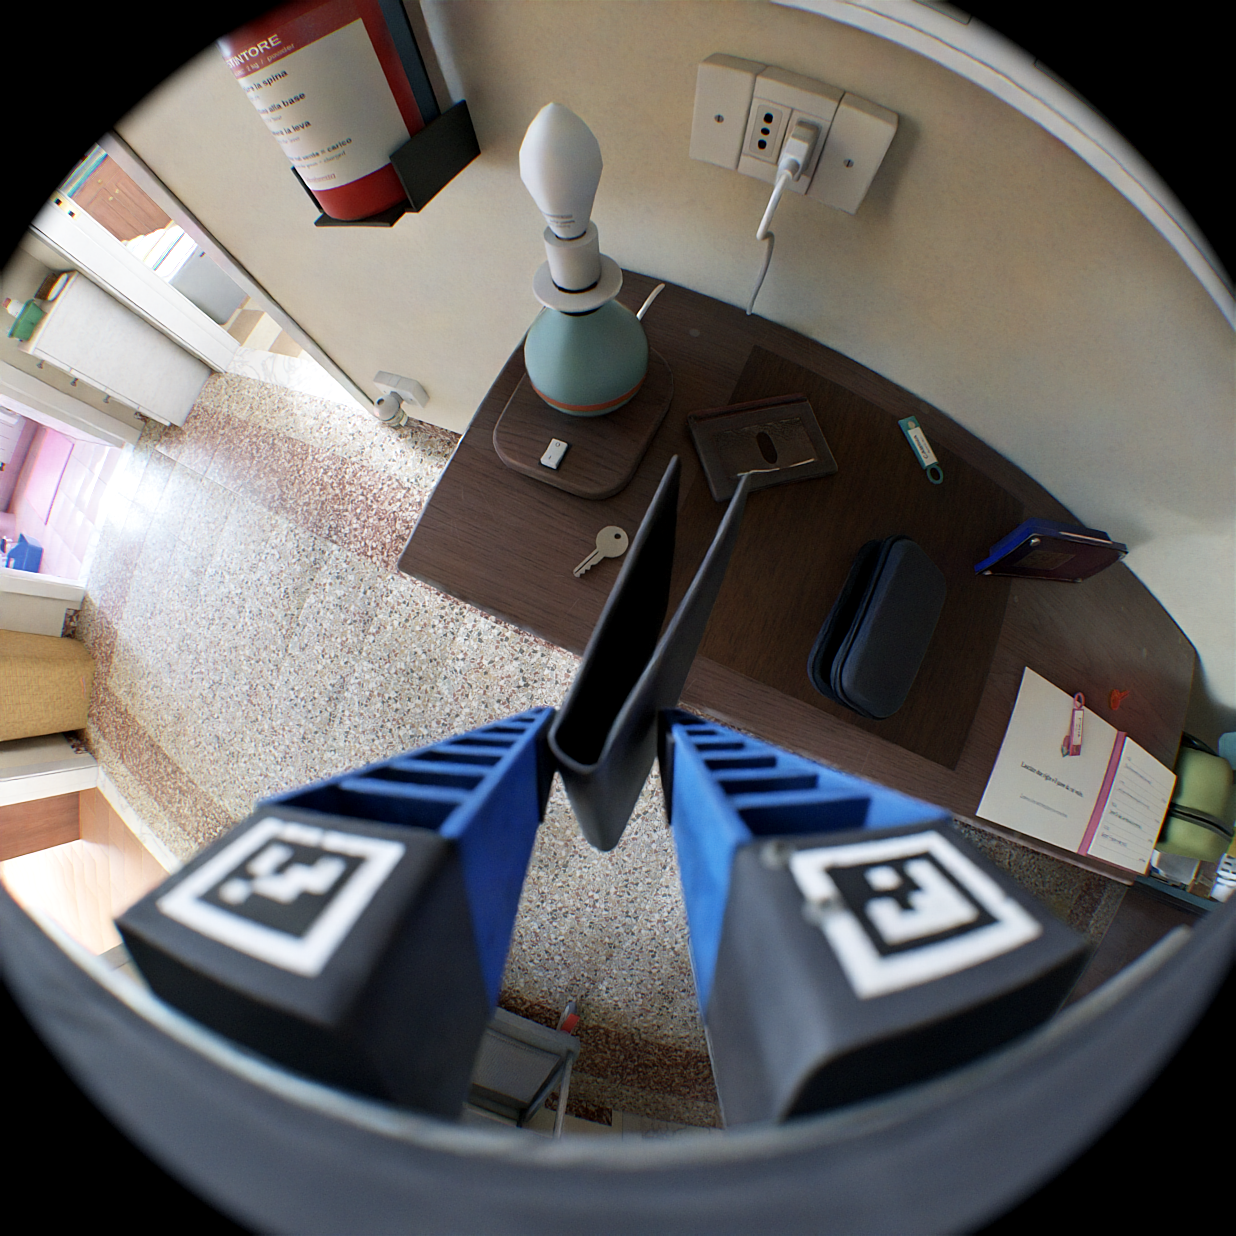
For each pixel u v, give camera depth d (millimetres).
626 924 1096
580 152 124
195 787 1150
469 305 528
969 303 231
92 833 1148
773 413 345
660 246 332
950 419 354
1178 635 327
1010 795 325
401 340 691
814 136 148
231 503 1212
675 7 102
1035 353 228
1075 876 1040
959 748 332
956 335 267
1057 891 1041
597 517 354
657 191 269
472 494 358
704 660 345
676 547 349
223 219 369
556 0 105
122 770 1163
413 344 694
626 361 266
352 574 1179
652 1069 1053
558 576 352
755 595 345
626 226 320
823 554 346
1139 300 119
